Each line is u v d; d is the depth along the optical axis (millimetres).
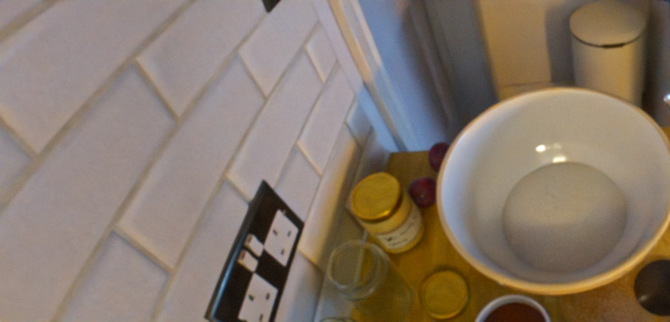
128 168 179
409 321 419
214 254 241
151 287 172
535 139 592
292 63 414
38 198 112
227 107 295
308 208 395
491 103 1701
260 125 340
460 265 488
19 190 103
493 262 418
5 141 100
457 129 1632
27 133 113
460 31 1477
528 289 352
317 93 455
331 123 478
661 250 511
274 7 375
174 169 221
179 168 227
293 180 377
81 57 155
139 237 175
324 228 416
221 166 275
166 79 228
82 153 146
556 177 546
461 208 462
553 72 1899
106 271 142
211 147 267
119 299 144
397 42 1145
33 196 109
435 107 1429
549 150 596
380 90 623
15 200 100
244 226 282
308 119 432
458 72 1583
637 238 466
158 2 225
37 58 124
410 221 486
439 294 442
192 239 225
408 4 1229
